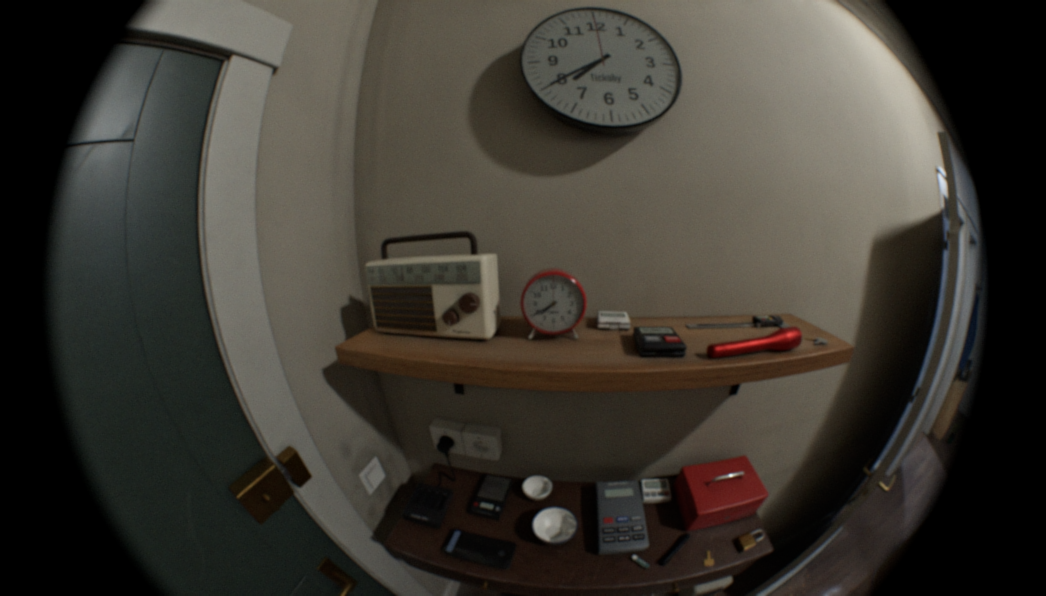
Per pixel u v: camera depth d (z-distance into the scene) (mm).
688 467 461
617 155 402
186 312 174
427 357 332
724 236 390
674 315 442
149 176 88
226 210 223
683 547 310
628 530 370
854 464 349
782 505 469
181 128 114
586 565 329
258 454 251
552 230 454
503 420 563
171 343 145
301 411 365
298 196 368
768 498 476
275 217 326
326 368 445
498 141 436
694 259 413
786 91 267
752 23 231
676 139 371
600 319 403
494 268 390
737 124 331
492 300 381
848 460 361
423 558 345
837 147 253
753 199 359
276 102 264
